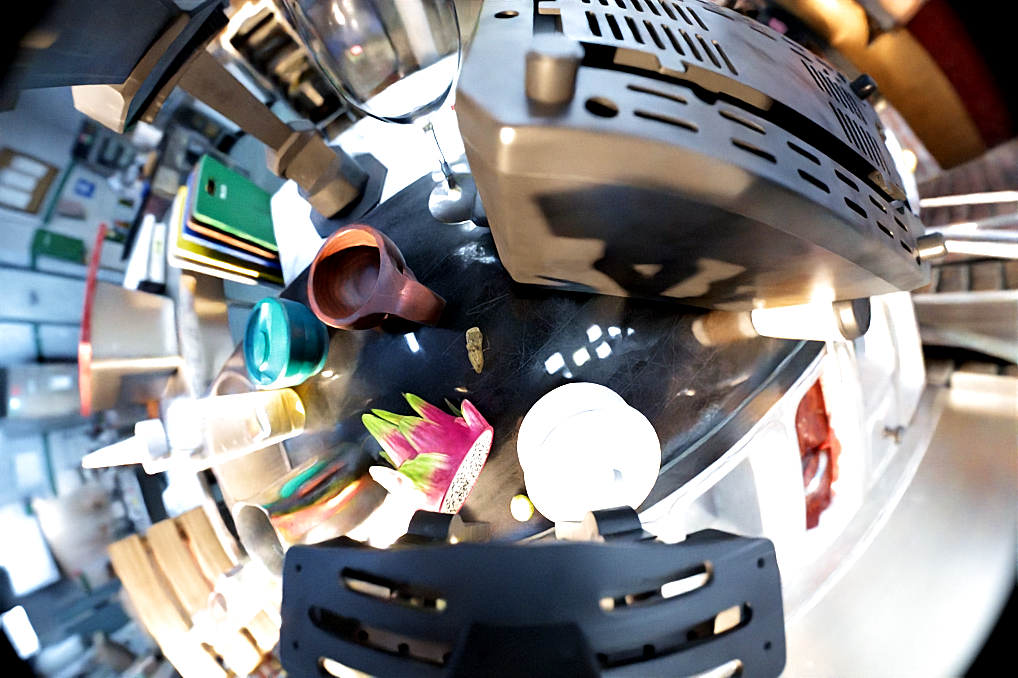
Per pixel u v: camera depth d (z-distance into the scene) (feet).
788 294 0.293
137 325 0.682
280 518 0.330
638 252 0.302
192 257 1.075
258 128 0.458
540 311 0.671
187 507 0.821
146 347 0.728
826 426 0.523
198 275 1.313
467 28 2.844
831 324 0.292
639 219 0.215
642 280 0.431
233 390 0.826
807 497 0.518
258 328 0.577
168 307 0.953
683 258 0.285
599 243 0.297
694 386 0.609
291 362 0.563
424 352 0.706
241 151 4.908
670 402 0.618
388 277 0.516
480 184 0.253
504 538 0.660
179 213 0.945
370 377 0.725
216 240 1.179
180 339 0.997
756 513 0.606
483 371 0.684
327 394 0.746
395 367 0.716
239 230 1.274
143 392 0.796
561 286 0.578
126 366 0.576
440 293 0.706
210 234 1.077
